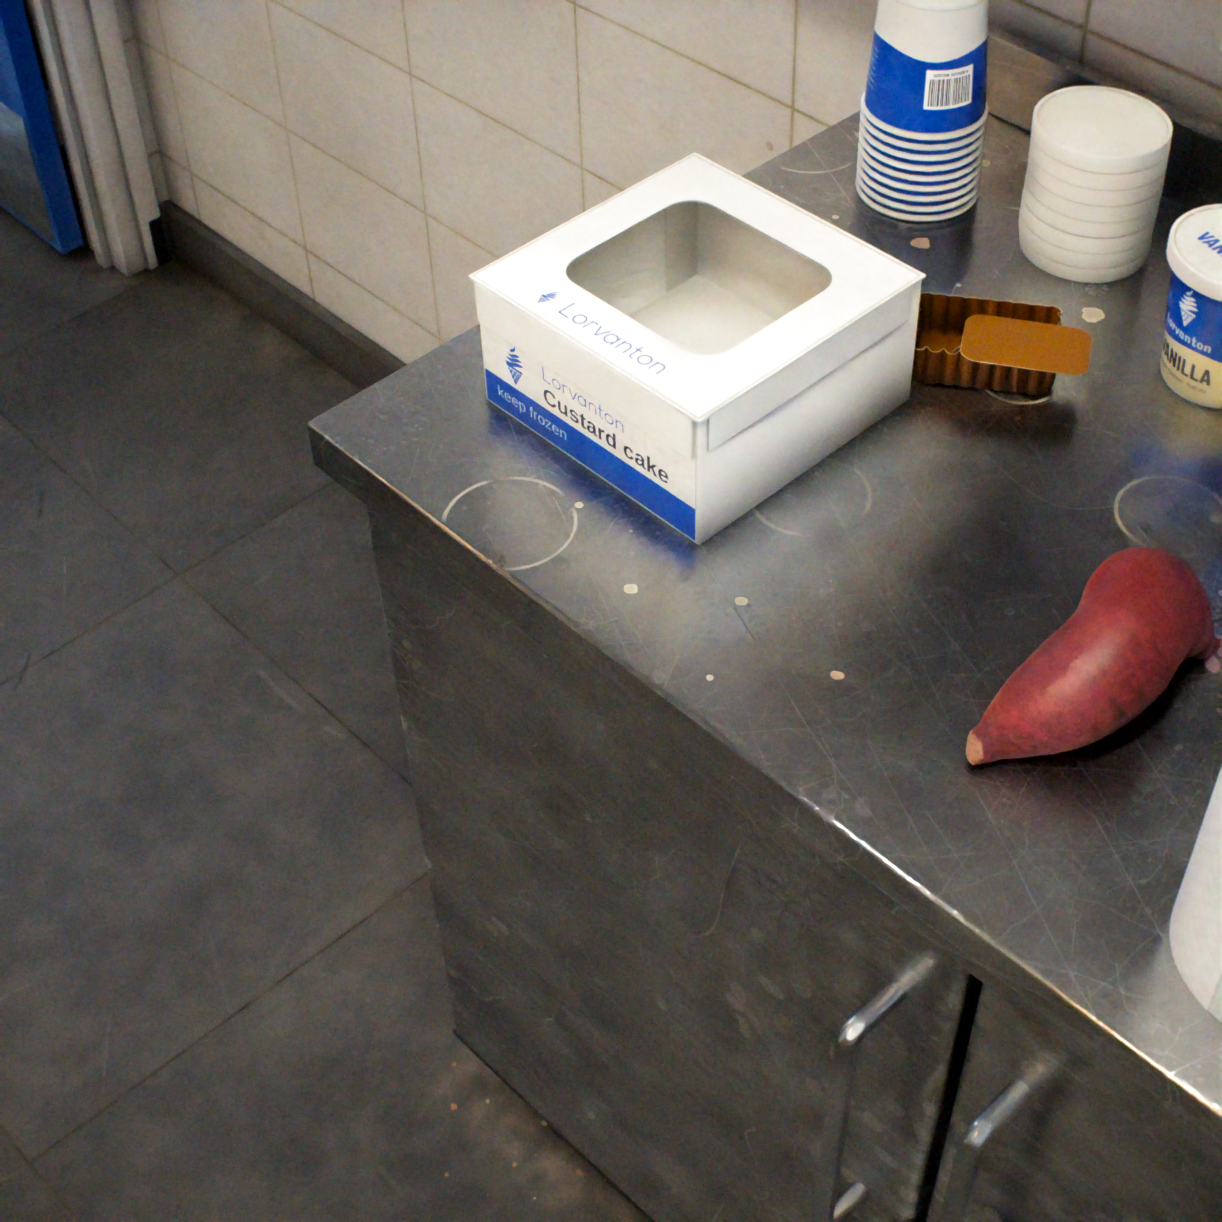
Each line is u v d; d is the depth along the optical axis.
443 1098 1.860
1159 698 1.034
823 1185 1.169
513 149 2.080
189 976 1.971
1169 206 1.381
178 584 2.400
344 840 2.098
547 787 1.290
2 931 2.017
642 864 1.238
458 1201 1.778
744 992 1.223
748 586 1.107
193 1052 1.904
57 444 2.609
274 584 2.394
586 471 1.184
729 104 1.764
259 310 2.797
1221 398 1.203
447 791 1.441
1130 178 1.249
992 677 1.049
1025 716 0.975
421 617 1.301
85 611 2.369
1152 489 1.157
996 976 0.935
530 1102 1.708
